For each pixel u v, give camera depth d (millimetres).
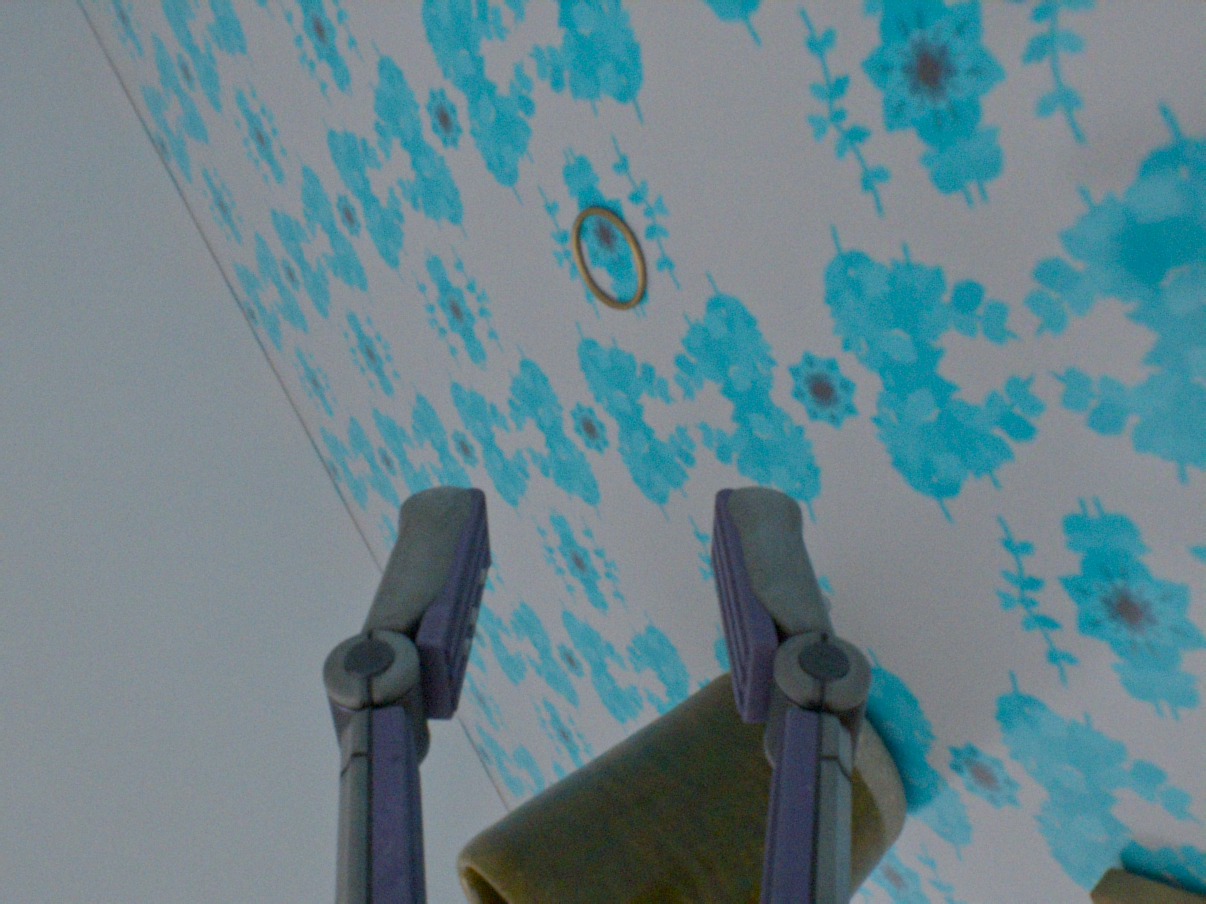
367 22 302
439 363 384
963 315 178
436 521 140
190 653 558
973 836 252
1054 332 165
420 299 370
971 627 215
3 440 517
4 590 512
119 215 555
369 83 320
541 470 356
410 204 338
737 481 260
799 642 117
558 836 226
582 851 221
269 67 379
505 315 321
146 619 547
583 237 264
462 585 131
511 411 352
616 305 263
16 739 510
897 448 208
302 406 583
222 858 559
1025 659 207
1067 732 207
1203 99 131
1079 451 172
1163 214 142
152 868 539
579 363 297
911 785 263
